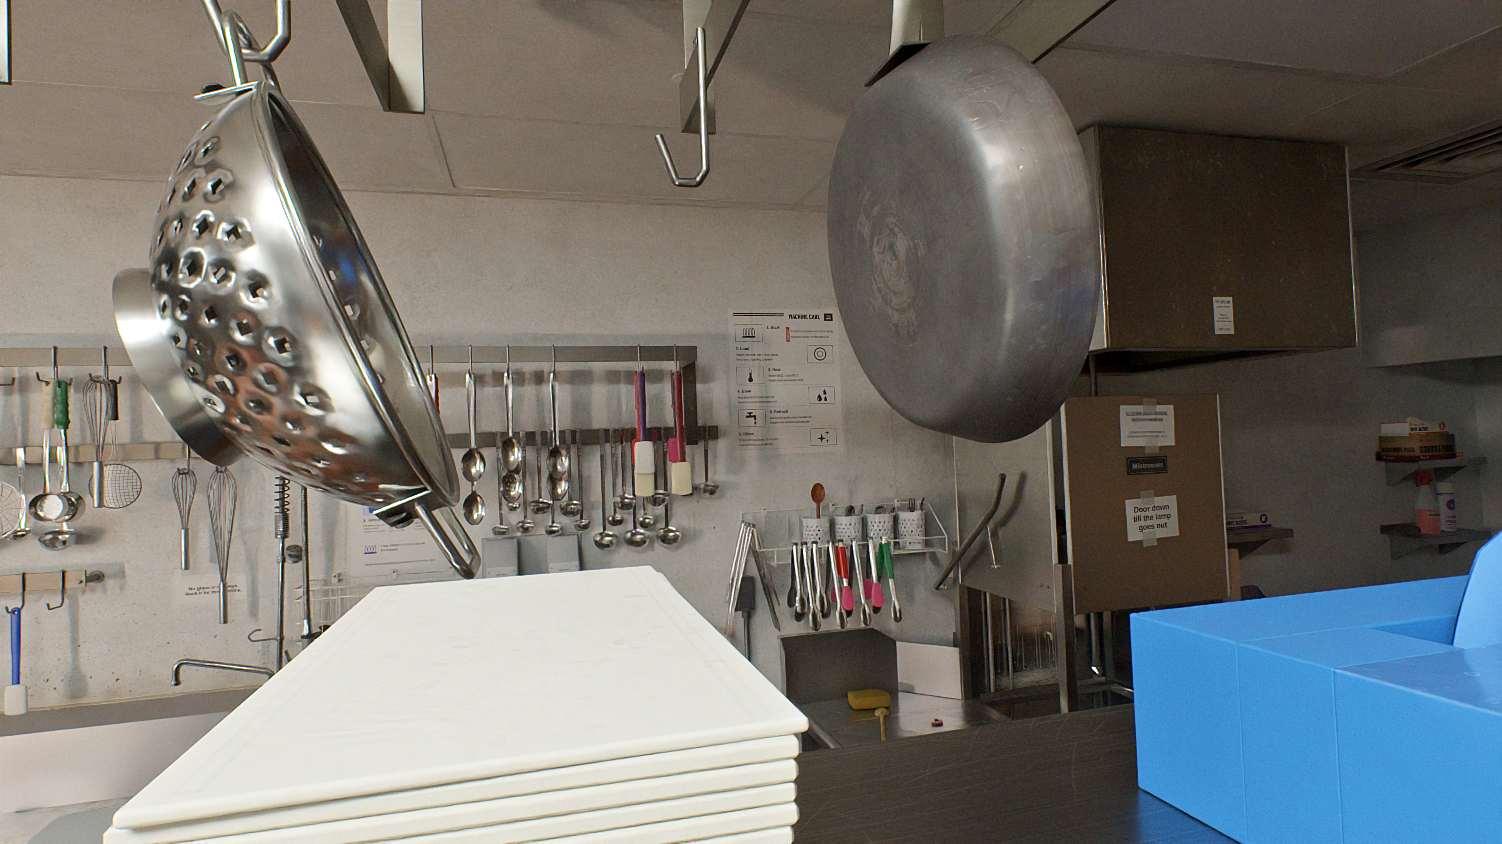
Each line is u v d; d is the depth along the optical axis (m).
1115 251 2.224
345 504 2.549
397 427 0.360
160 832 0.097
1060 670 2.327
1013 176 0.431
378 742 0.115
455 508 2.638
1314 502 3.636
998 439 0.544
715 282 2.909
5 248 2.331
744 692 0.131
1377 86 2.080
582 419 2.761
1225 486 3.503
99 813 2.168
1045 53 0.663
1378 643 0.242
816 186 2.724
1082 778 0.302
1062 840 0.257
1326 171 2.447
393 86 0.725
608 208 2.814
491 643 0.172
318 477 0.386
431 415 0.547
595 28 1.650
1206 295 2.304
